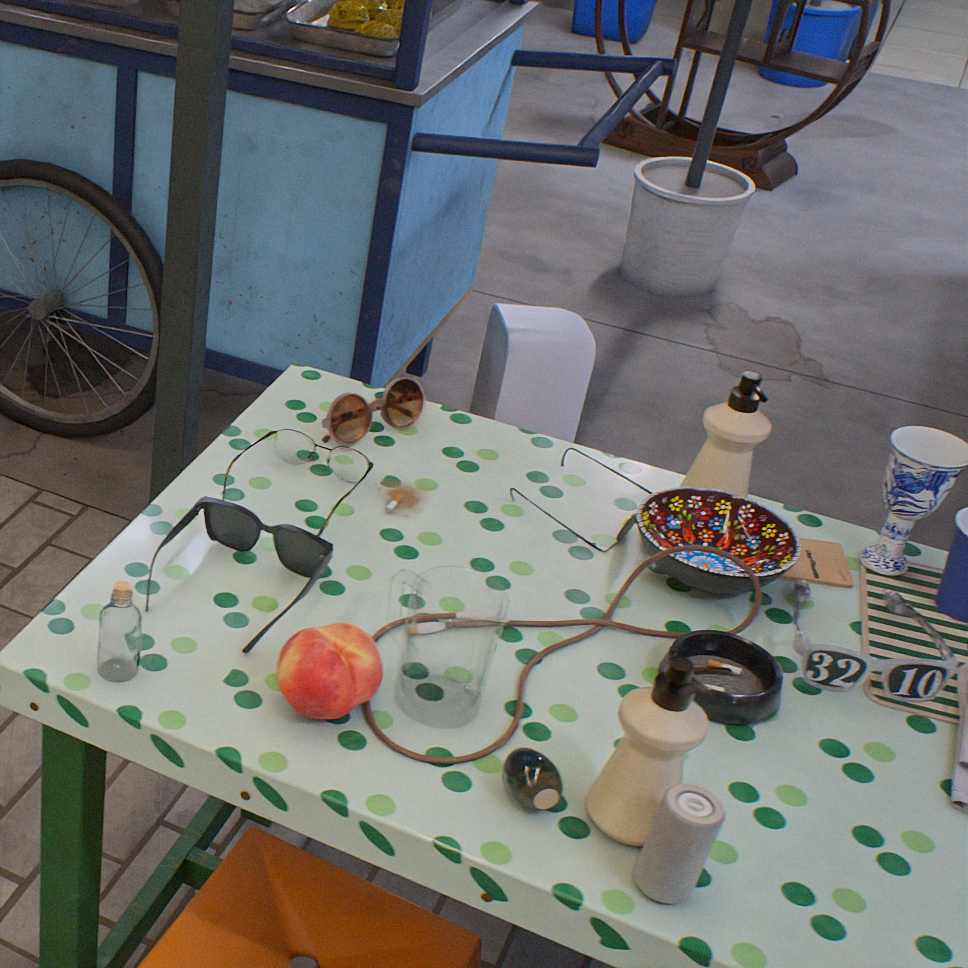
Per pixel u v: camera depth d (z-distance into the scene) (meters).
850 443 3.208
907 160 4.651
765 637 1.452
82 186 2.766
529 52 2.866
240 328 2.820
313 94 2.501
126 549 1.539
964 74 5.407
